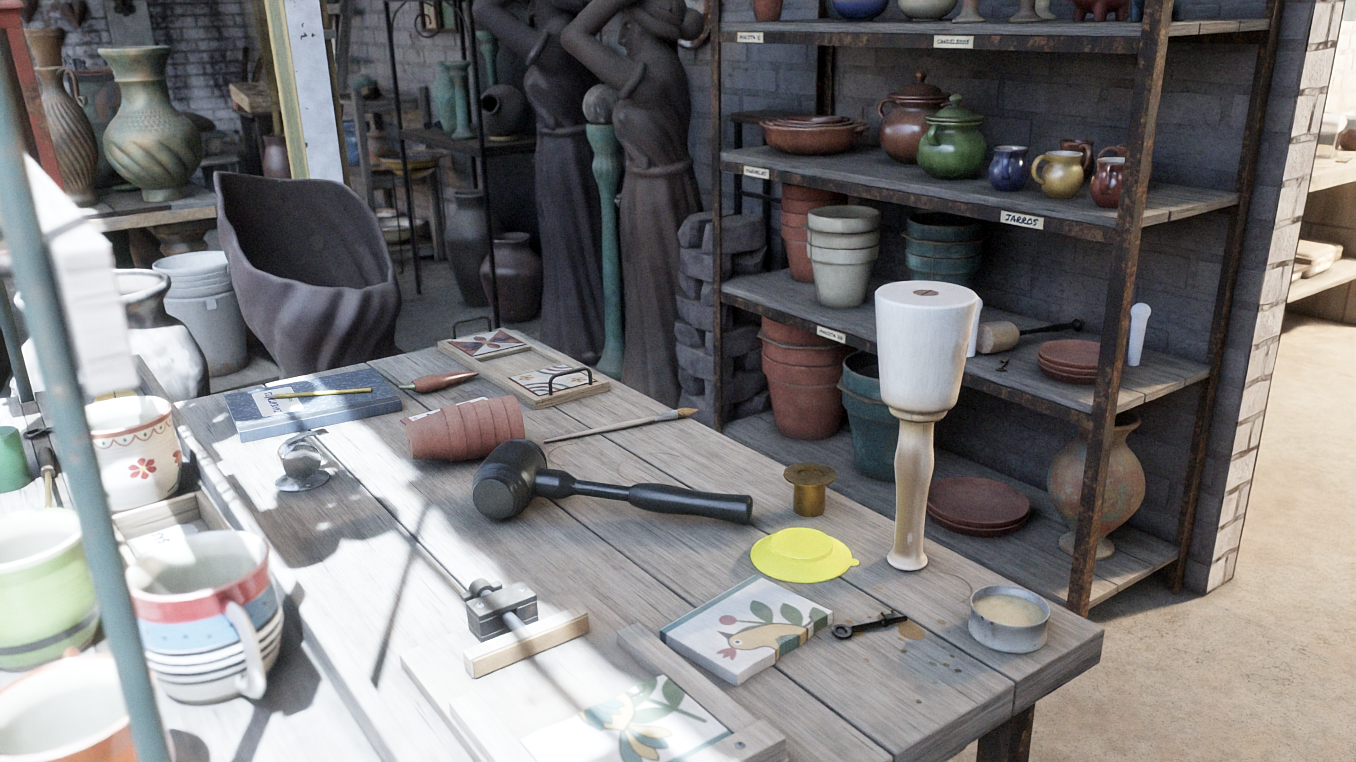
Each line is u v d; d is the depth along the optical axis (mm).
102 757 485
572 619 946
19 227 379
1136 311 2328
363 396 1554
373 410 1522
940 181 2455
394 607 1039
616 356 4081
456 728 841
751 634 957
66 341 401
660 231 3449
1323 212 4546
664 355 3591
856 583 1062
